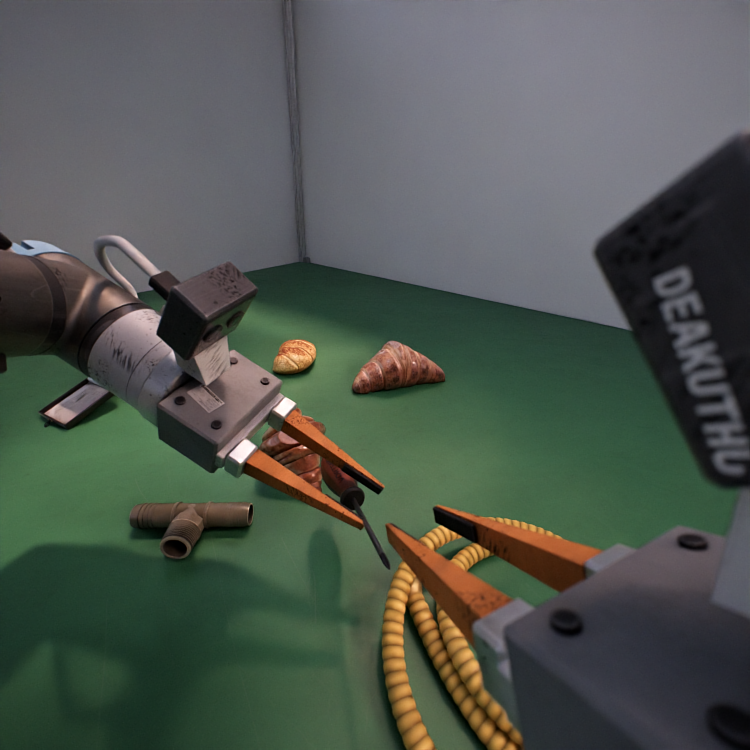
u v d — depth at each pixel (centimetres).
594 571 11.1
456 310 91.5
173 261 100.5
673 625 7.2
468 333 78.1
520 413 51.9
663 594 8.0
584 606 8.1
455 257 101.2
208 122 96.6
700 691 5.8
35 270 21.4
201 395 23.5
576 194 79.7
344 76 101.2
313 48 103.6
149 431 45.7
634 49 66.6
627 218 5.7
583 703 6.2
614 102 70.8
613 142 73.0
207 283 18.9
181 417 22.0
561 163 79.2
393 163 101.9
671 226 5.1
